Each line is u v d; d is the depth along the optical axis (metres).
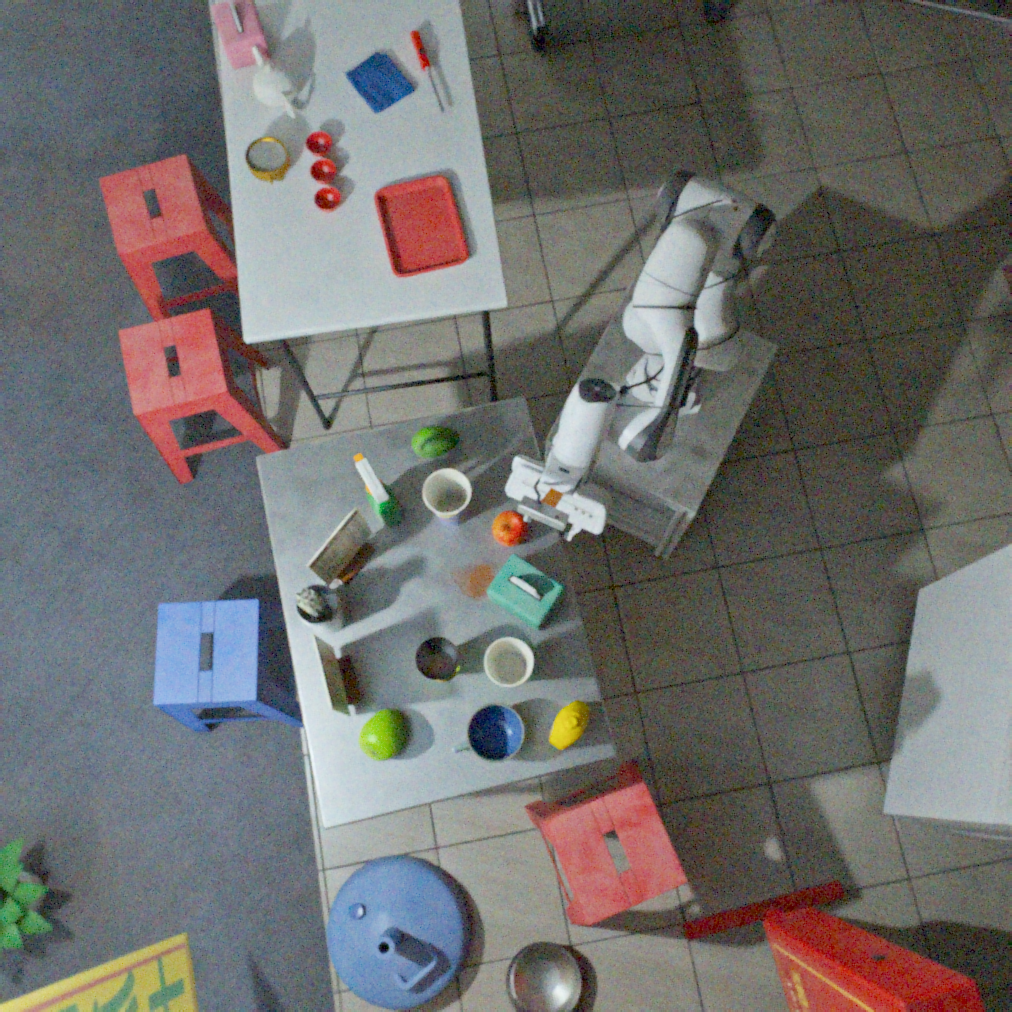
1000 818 1.894
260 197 2.358
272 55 2.460
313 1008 2.564
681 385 1.789
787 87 3.266
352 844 2.667
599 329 3.048
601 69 3.288
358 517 1.982
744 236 1.742
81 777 2.716
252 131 2.405
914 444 2.946
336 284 2.298
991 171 3.180
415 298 2.288
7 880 2.437
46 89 3.282
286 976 2.584
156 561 2.870
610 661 2.787
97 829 2.681
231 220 3.021
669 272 1.722
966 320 3.048
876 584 2.838
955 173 3.179
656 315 1.752
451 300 2.286
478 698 2.054
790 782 2.700
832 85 3.266
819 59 3.292
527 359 3.024
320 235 2.331
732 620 2.815
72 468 2.944
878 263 3.100
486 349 2.635
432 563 2.127
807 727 2.737
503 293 2.290
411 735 2.035
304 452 2.194
